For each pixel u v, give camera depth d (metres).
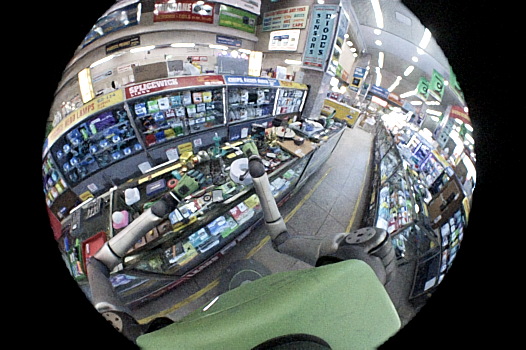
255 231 1.306
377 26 1.913
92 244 0.215
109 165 0.951
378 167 2.201
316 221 1.470
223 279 0.870
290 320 0.055
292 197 1.734
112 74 2.987
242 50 6.607
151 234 0.359
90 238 0.216
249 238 1.238
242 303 0.086
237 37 6.174
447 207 0.296
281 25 5.177
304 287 0.080
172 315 0.529
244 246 1.167
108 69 2.655
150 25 2.773
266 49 6.859
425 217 0.492
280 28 5.336
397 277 0.759
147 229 0.305
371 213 1.355
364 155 3.168
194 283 0.819
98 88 2.735
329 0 1.287
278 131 1.071
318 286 0.077
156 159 1.434
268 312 0.062
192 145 1.720
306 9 3.700
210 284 0.843
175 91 1.145
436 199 0.483
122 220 0.338
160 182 0.530
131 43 2.739
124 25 1.703
